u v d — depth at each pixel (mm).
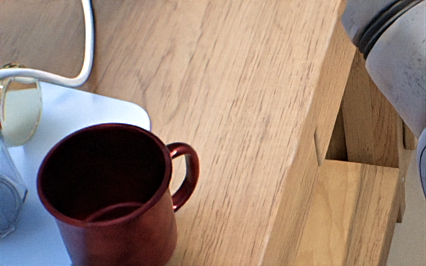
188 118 801
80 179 715
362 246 1613
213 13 868
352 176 1646
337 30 865
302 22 855
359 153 1688
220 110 804
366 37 485
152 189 734
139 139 696
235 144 783
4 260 729
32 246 735
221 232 736
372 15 473
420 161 474
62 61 846
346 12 486
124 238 664
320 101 838
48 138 794
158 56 842
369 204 1659
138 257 685
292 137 783
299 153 789
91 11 872
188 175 731
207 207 750
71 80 791
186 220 744
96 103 812
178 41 851
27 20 878
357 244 1616
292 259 921
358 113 1606
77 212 729
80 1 888
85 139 694
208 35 853
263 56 835
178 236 736
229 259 722
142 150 703
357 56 1502
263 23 857
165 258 709
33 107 786
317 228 1591
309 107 803
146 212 659
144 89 822
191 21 864
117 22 869
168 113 805
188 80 824
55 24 873
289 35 847
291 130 787
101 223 642
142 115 801
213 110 804
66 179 701
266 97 809
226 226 739
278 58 832
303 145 799
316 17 857
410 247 1798
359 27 482
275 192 754
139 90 821
